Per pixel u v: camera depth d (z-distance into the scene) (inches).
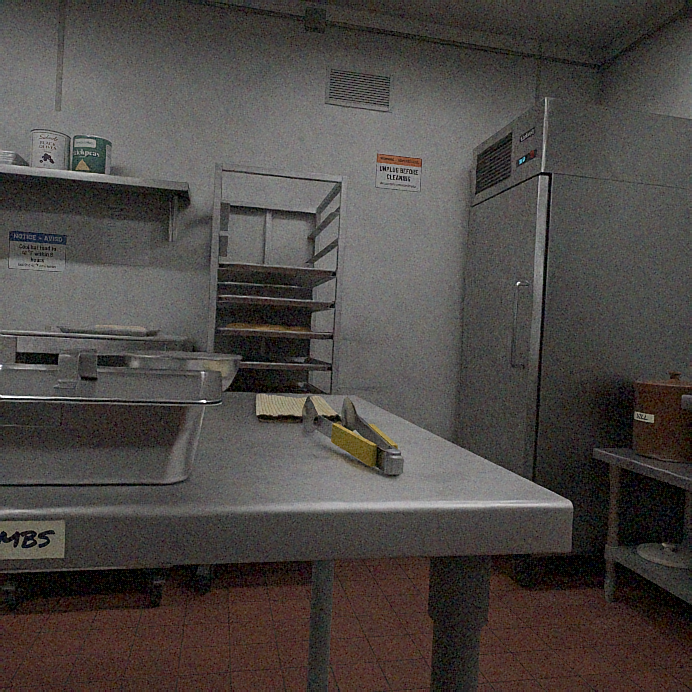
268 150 116.29
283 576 97.05
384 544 16.54
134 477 16.94
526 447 94.01
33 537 14.61
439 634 19.60
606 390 96.70
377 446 20.97
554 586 98.50
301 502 16.27
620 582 101.60
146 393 19.57
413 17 121.02
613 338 96.75
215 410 33.94
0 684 64.60
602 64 128.80
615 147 96.00
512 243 100.90
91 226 109.80
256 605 86.28
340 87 118.75
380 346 122.02
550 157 93.62
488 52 125.48
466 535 17.06
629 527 98.22
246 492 16.99
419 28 122.17
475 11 117.69
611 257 96.32
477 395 111.68
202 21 113.10
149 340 81.80
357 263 120.59
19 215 107.21
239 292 115.76
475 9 116.98
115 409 16.50
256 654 73.17
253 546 15.78
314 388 106.43
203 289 114.31
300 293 118.28
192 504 15.61
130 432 16.69
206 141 113.78
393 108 121.41
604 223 95.91
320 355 119.43
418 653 75.30
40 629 76.54
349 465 21.23
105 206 110.15
